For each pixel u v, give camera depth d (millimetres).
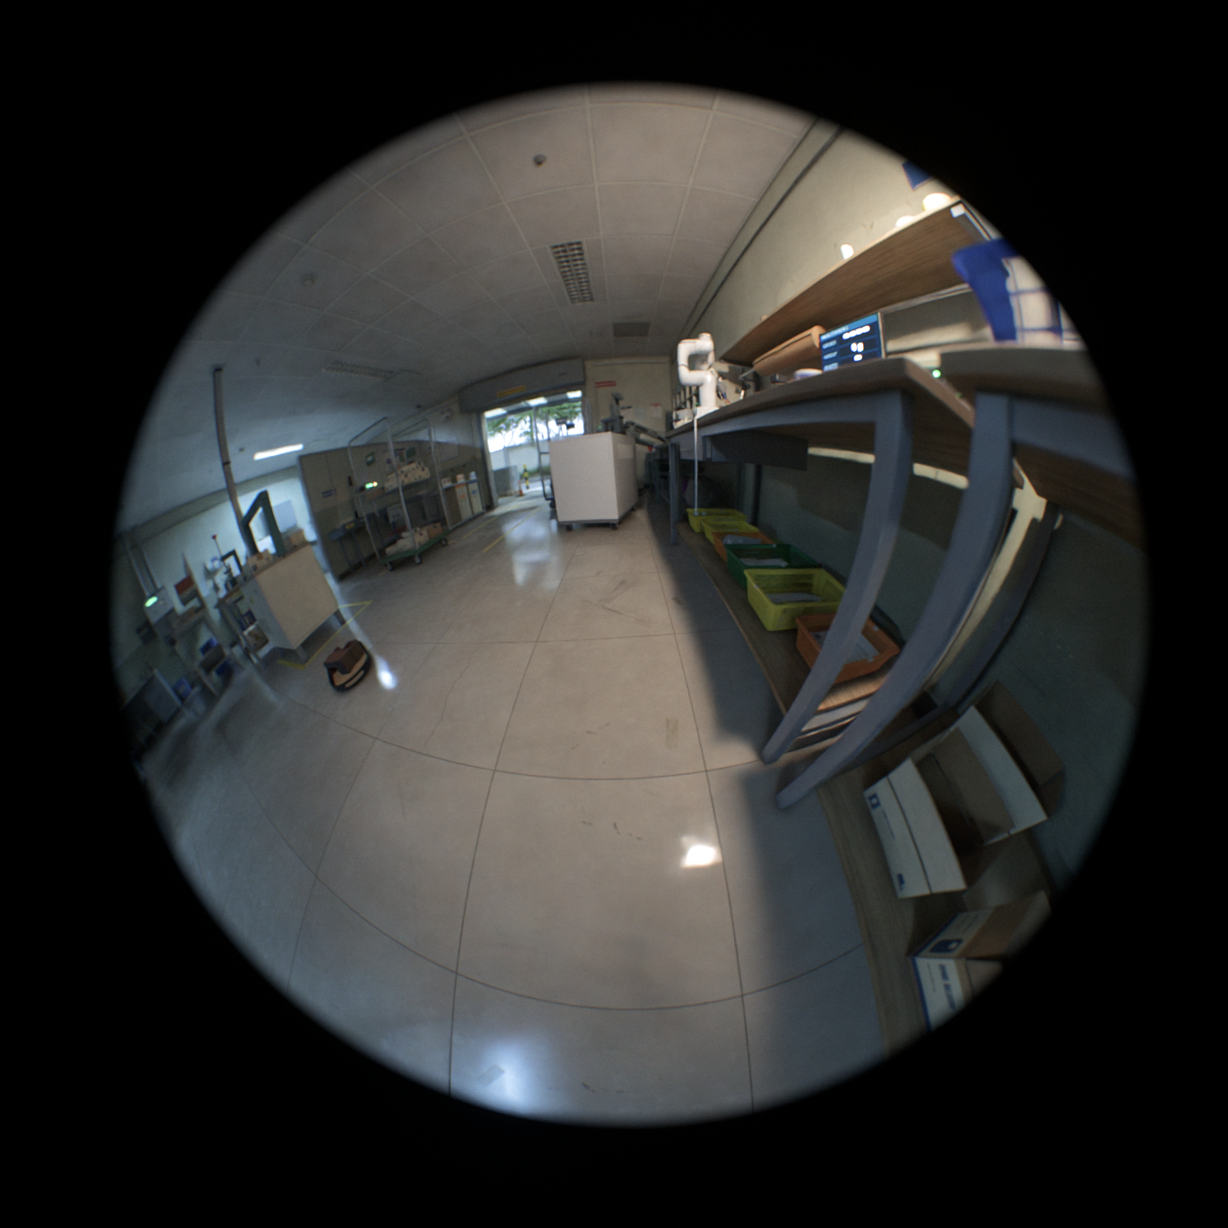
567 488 2238
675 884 336
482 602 1427
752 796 495
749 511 1997
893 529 219
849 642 322
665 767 605
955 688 349
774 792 489
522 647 1063
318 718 573
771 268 540
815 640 578
